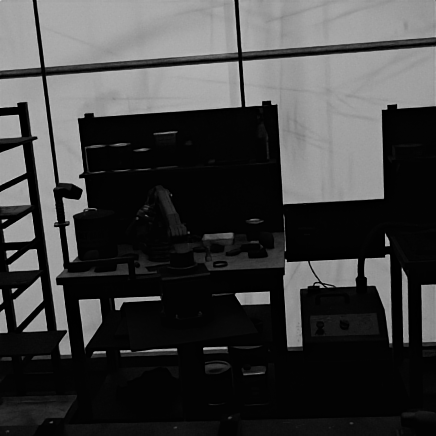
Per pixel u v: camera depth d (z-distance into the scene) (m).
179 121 3.622
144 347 2.780
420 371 3.168
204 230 3.735
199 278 2.927
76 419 3.771
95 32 3.940
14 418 3.814
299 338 4.226
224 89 3.946
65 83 4.018
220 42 3.892
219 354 4.219
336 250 3.697
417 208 3.613
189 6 3.867
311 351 3.267
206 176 3.671
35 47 3.987
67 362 4.317
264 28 3.856
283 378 3.233
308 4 3.810
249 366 3.372
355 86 3.881
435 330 4.142
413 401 3.202
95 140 3.681
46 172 4.138
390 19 3.789
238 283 3.163
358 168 3.976
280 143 3.985
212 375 3.394
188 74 3.945
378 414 3.306
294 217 3.678
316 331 3.288
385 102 3.886
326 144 3.964
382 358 3.244
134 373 3.846
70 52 3.975
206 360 4.235
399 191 3.602
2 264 3.844
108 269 3.232
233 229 3.720
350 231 3.669
